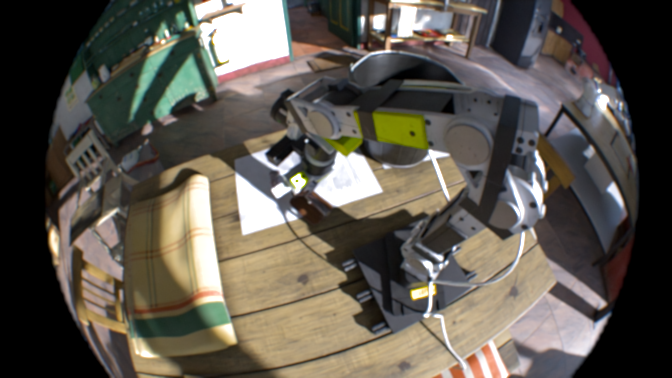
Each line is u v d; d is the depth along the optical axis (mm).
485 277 533
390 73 713
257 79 2536
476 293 511
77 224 654
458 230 276
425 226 386
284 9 2147
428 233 338
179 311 449
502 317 464
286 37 2456
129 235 549
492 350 600
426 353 440
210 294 468
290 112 327
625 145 1059
